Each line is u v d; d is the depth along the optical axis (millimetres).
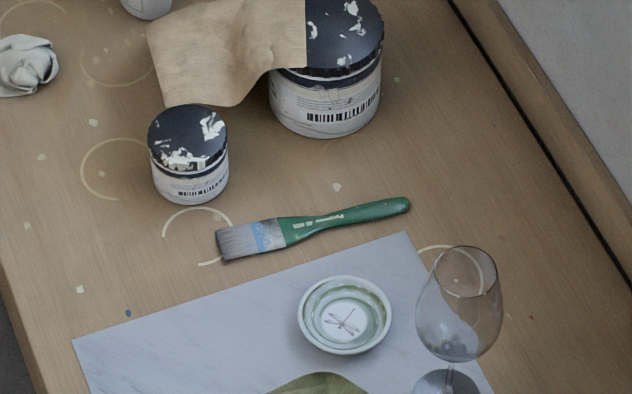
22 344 2420
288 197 1756
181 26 1805
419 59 1881
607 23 1589
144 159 1788
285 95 1771
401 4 1936
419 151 1796
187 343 1640
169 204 1750
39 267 1698
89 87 1853
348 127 1797
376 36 1739
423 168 1782
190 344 1639
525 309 1668
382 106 1836
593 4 1606
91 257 1706
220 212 1743
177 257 1707
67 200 1752
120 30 1908
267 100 1841
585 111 1707
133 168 1780
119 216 1739
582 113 1716
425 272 1695
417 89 1852
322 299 1660
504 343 1643
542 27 1747
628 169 1648
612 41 1591
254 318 1659
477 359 1631
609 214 1690
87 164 1783
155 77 1862
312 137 1805
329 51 1725
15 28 1911
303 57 1715
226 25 1799
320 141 1804
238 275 1693
